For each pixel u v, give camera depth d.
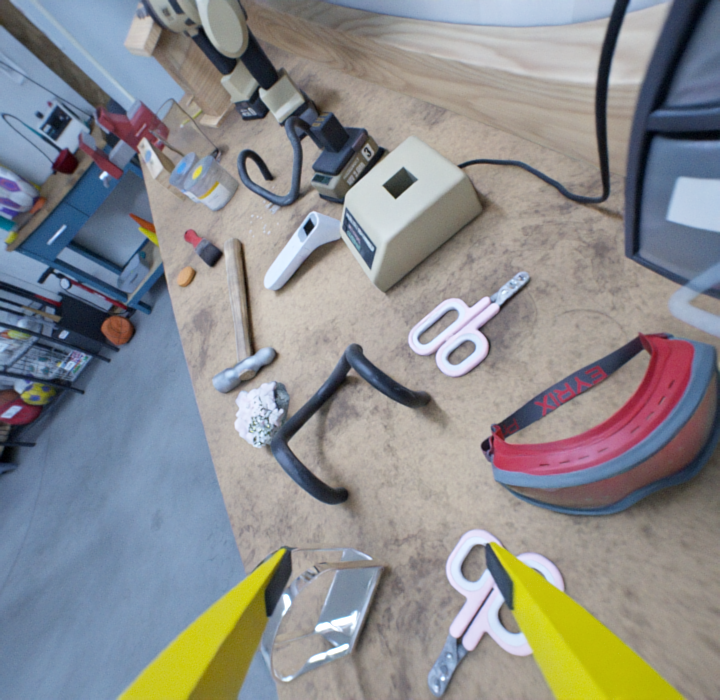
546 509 0.299
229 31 0.572
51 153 2.495
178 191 0.957
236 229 0.754
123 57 1.920
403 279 0.471
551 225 0.390
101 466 2.519
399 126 0.596
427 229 0.425
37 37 2.363
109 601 1.940
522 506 0.310
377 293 0.485
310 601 0.376
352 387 0.450
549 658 0.099
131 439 2.425
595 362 0.301
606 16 0.343
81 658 1.872
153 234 2.665
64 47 1.960
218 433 0.549
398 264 0.446
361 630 0.339
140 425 2.425
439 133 0.538
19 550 2.598
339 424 0.440
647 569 0.255
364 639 0.334
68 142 2.342
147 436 2.331
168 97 2.039
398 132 0.591
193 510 1.858
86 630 1.938
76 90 2.465
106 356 3.148
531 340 0.358
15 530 2.747
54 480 2.808
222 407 0.567
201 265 0.777
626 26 0.324
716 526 0.250
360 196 0.469
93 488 2.470
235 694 0.101
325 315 0.522
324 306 0.530
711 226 0.161
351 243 0.492
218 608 0.109
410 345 0.419
